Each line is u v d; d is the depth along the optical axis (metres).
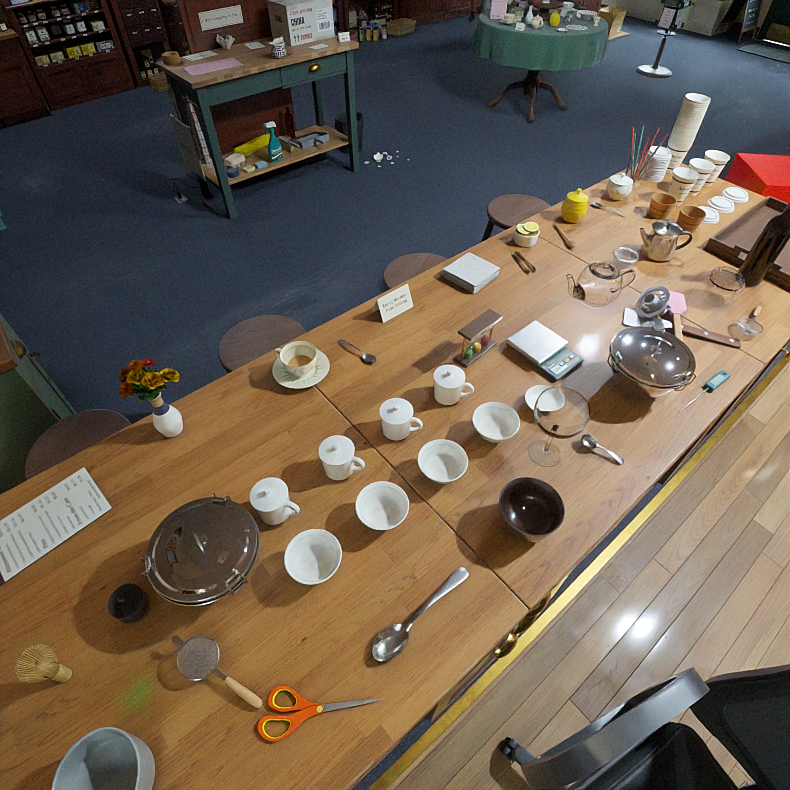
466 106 4.830
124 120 4.716
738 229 1.667
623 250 1.520
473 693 1.572
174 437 1.122
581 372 1.244
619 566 1.842
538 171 3.914
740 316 1.382
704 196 1.831
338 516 0.993
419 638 0.843
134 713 0.768
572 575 1.823
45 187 3.843
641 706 0.913
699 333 1.319
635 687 1.577
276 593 0.894
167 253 3.204
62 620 0.860
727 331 1.341
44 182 3.900
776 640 1.658
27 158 4.209
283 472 1.061
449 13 7.087
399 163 4.012
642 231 1.514
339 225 3.400
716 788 1.006
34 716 0.762
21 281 3.032
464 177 3.848
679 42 6.436
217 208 3.571
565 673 1.609
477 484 1.038
